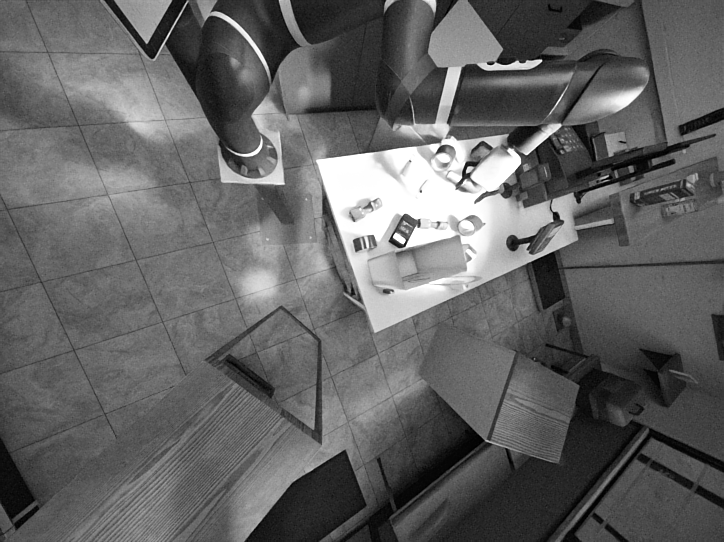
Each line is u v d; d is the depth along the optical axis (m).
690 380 1.616
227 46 0.347
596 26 1.574
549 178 0.744
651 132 1.516
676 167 1.467
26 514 0.988
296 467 0.545
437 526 1.248
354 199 0.681
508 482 1.559
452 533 1.387
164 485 0.453
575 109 0.303
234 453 0.499
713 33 1.205
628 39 1.476
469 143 0.853
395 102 0.359
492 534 1.324
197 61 0.362
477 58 0.934
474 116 0.346
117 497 0.427
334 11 0.343
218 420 0.490
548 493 1.429
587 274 2.166
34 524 0.387
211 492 0.482
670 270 1.645
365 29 1.053
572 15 1.365
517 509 1.400
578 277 2.251
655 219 1.011
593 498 1.319
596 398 1.711
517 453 1.552
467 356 1.407
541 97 0.300
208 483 0.480
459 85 0.322
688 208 0.956
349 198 0.676
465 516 1.371
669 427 1.547
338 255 1.187
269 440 0.525
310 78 1.214
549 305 2.296
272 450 0.527
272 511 1.381
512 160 0.486
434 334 1.844
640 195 0.900
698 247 1.491
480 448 1.473
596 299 2.165
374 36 1.099
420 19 0.300
